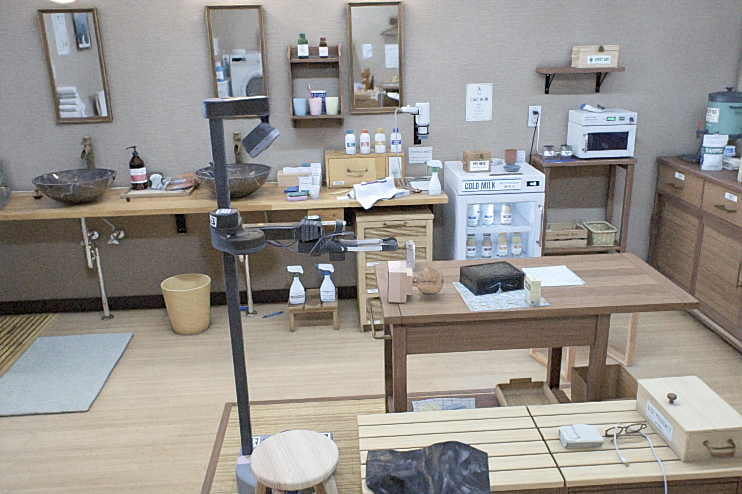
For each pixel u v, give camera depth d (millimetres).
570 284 2327
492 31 3703
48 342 3634
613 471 1817
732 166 3519
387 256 3539
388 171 3708
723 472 1809
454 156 3913
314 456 1918
